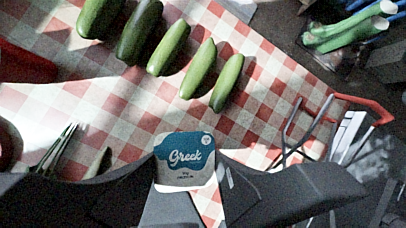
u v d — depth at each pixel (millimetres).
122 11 153
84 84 148
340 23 928
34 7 138
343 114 215
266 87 189
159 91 163
